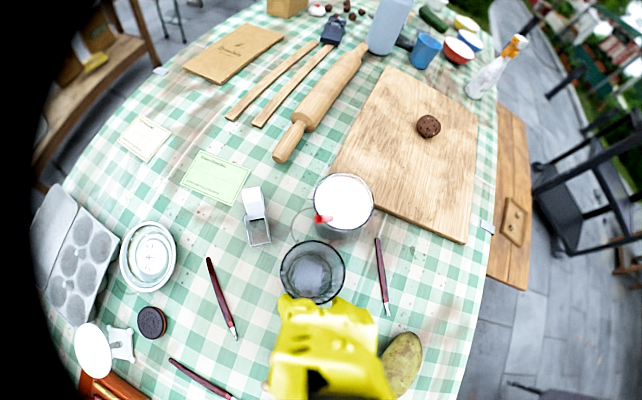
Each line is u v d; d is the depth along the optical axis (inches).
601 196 100.28
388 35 17.81
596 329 63.04
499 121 43.58
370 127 15.92
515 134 44.43
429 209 15.33
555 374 49.03
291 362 3.79
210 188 11.26
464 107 21.16
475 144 19.62
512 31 149.96
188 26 44.02
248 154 12.77
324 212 9.74
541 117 95.84
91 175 7.95
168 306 8.45
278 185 12.89
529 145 79.40
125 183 9.05
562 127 105.31
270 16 17.66
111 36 23.19
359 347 5.02
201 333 8.74
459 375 12.71
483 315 47.00
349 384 4.06
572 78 93.31
